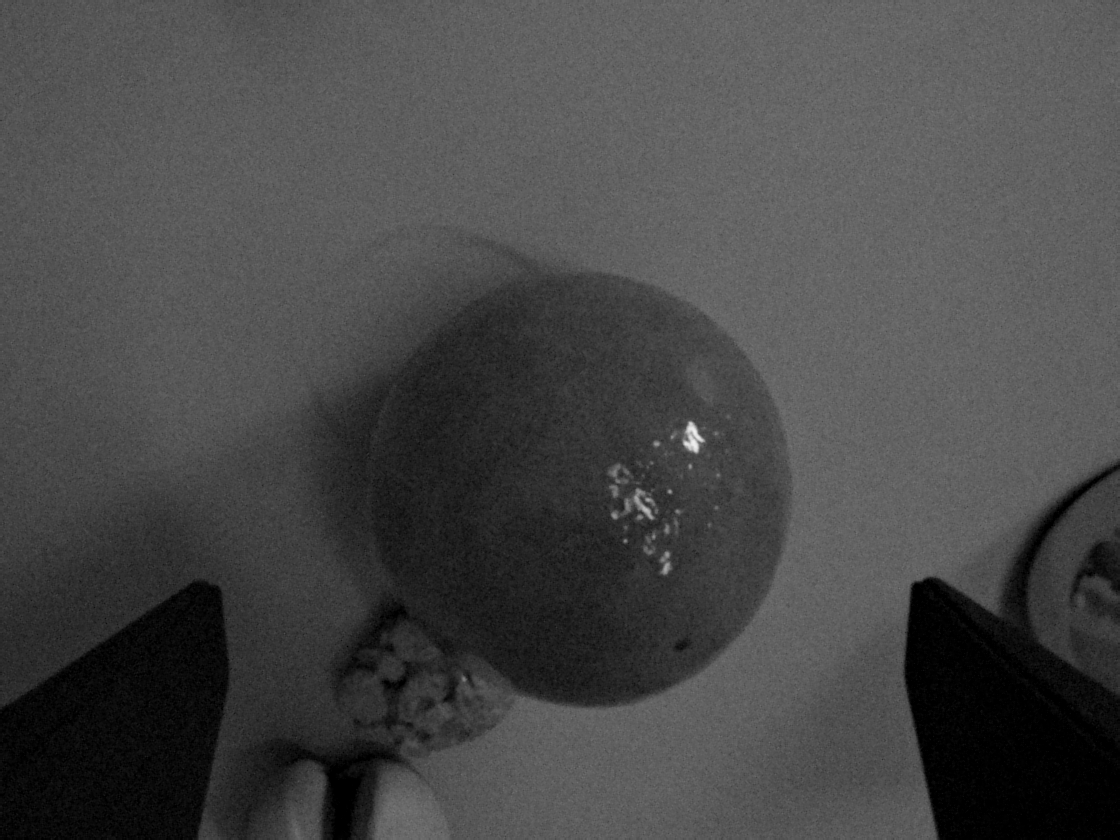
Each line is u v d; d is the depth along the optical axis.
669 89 0.182
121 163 0.181
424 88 0.178
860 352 0.214
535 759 0.273
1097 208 0.201
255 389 0.207
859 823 0.300
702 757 0.278
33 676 0.242
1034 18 0.181
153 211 0.186
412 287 0.198
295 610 0.238
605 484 0.137
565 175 0.189
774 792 0.289
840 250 0.202
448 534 0.143
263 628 0.240
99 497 0.217
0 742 0.066
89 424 0.208
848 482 0.232
